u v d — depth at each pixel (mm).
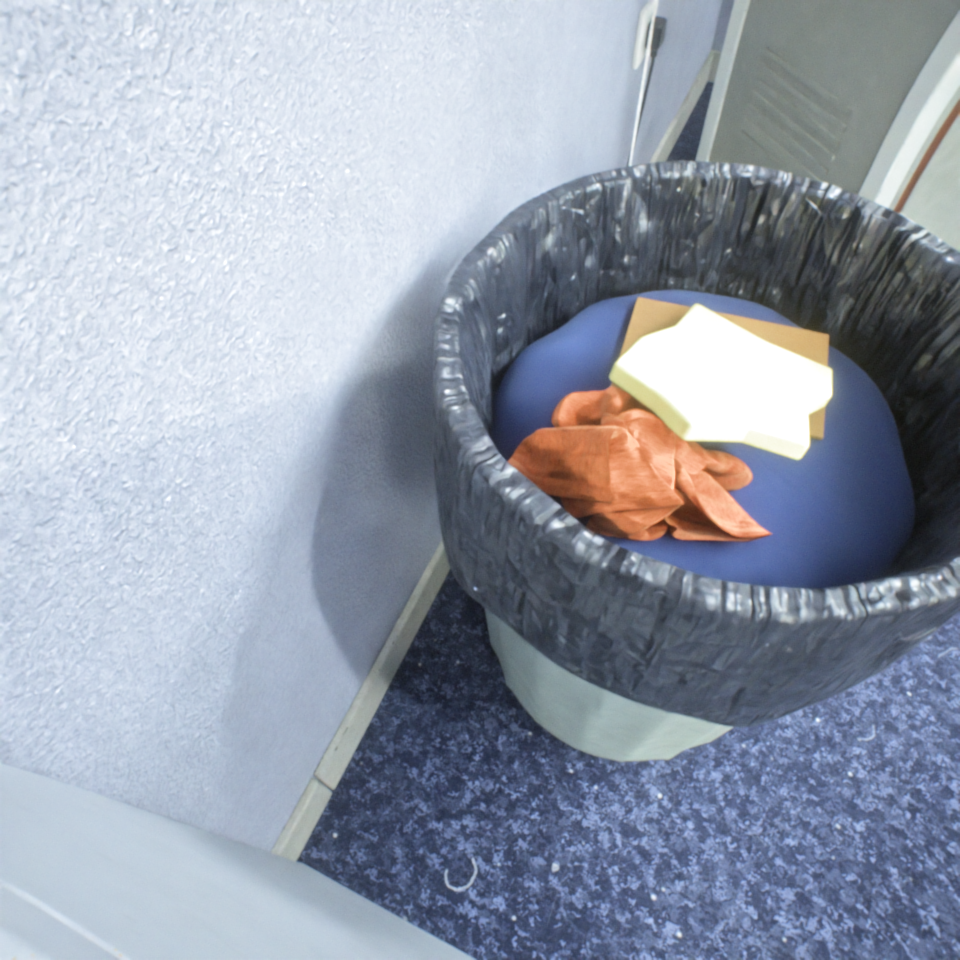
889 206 1084
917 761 845
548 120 777
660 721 611
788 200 577
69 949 145
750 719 475
